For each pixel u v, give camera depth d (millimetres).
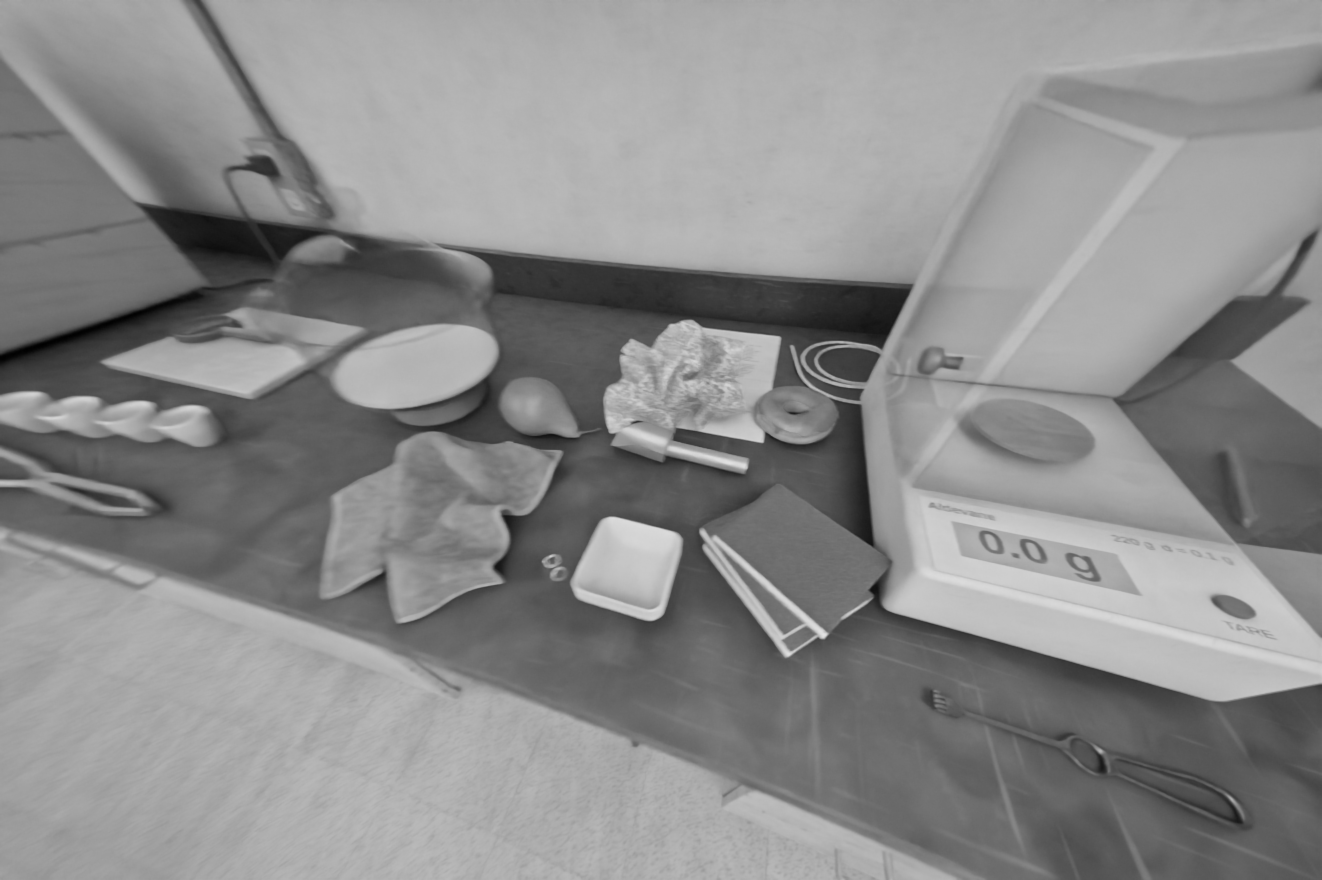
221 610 1034
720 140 591
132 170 982
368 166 787
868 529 418
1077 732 297
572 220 733
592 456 507
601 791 983
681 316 773
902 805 270
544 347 704
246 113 795
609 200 691
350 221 887
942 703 307
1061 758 287
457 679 1010
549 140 659
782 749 290
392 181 792
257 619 955
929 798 272
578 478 481
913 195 573
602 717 306
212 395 618
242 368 643
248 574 404
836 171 578
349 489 456
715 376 578
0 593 1425
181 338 688
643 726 301
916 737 295
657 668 329
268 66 725
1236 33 437
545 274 804
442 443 437
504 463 457
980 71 486
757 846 913
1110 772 279
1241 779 282
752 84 544
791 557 341
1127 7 439
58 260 701
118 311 762
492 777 1010
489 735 1069
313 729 1100
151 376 647
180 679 1207
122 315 801
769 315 725
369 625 363
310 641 998
